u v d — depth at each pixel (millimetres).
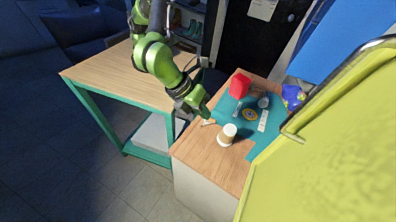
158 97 690
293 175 205
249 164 540
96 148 1431
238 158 549
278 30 1859
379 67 168
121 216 1131
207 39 2184
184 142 560
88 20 1711
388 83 145
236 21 2023
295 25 1755
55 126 1524
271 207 219
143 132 1329
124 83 718
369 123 138
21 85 1797
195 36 2163
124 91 683
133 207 1173
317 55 686
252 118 691
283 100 762
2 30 1892
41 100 1702
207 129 616
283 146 291
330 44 645
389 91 139
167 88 342
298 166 205
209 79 2443
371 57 171
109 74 744
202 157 531
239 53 2269
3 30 1897
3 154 1314
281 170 247
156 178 1326
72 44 1689
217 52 2450
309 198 157
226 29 2149
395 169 103
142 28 668
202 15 2199
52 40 2249
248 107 740
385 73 155
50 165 1295
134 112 1771
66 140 1446
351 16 575
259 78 938
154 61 251
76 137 1477
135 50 255
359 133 142
